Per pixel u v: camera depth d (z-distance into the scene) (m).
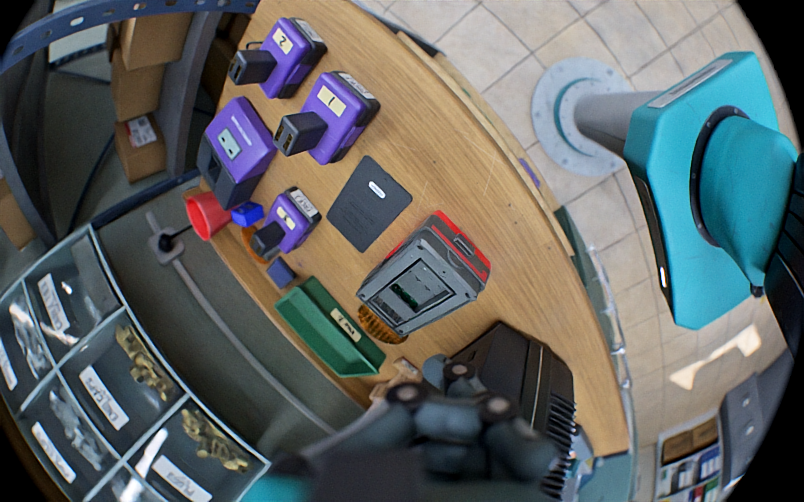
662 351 0.909
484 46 0.809
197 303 0.505
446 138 0.271
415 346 0.476
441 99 0.251
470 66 0.882
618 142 0.348
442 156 0.284
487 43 0.797
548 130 0.828
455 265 0.271
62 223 0.290
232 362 0.500
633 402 1.149
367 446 0.054
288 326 0.612
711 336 0.639
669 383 0.919
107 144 0.418
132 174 0.427
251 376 0.512
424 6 0.809
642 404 1.107
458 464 0.062
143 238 0.462
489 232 0.301
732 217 0.072
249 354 0.522
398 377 0.483
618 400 0.302
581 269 0.538
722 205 0.084
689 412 0.815
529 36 0.701
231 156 0.369
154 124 0.453
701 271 0.144
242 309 0.575
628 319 0.993
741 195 0.058
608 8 0.448
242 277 0.589
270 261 0.579
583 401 0.345
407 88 0.261
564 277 0.276
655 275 0.826
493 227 0.295
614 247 0.912
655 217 0.179
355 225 0.393
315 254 0.479
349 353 0.607
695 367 0.752
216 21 0.263
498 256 0.310
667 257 0.175
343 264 0.454
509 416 0.056
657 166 0.147
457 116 0.253
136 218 0.462
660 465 0.832
